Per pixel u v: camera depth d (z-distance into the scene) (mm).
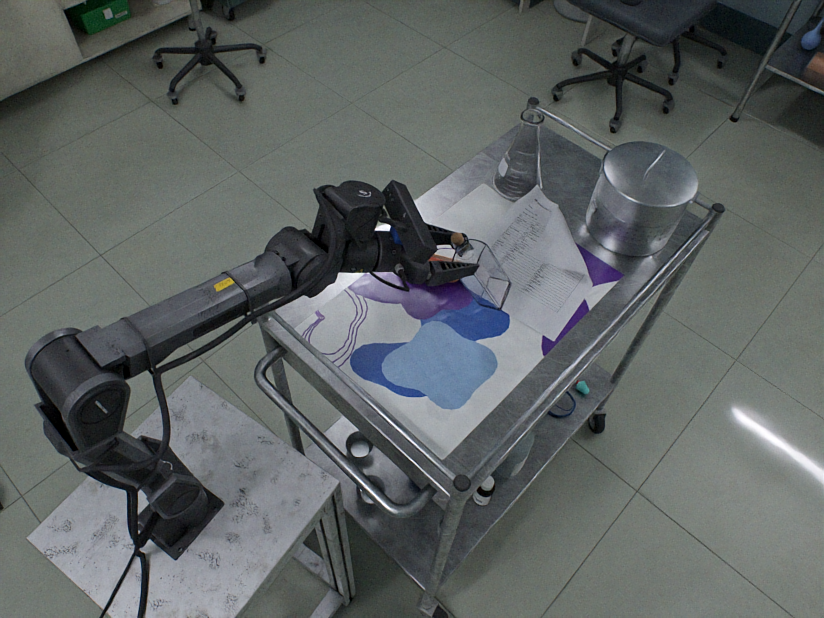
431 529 1505
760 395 2012
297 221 2375
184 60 2928
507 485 1572
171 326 648
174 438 1016
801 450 1907
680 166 1141
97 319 2098
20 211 2361
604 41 3125
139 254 2262
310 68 2921
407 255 854
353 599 1632
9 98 2736
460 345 1074
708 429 1938
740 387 2026
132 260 2245
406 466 1054
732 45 3144
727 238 2395
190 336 670
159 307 662
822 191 2561
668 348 2103
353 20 3160
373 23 3150
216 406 1050
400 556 1467
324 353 1056
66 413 580
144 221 2352
